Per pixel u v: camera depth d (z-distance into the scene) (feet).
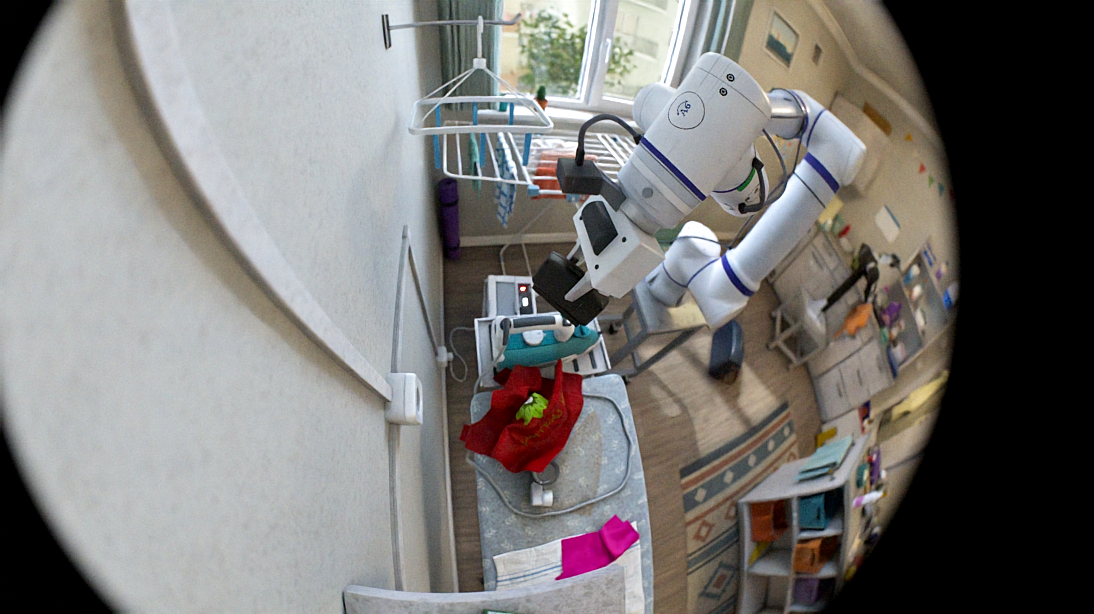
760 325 5.110
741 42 2.334
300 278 0.603
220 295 0.332
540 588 0.401
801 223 1.161
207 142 0.252
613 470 1.531
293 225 0.575
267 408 0.405
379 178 1.371
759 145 4.245
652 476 3.497
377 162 1.327
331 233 0.795
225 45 0.253
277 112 0.464
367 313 1.105
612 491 1.431
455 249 6.322
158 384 0.182
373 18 1.032
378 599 0.361
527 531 1.317
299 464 0.454
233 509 0.225
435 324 4.206
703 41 2.752
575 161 0.903
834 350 2.894
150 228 0.194
